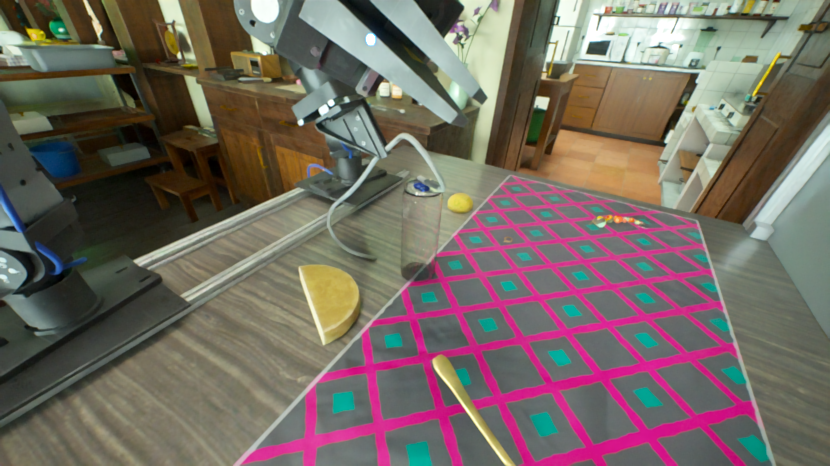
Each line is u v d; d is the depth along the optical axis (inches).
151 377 13.96
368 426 12.58
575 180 114.92
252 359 14.90
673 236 25.60
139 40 90.06
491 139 55.71
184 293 17.18
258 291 18.64
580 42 165.65
